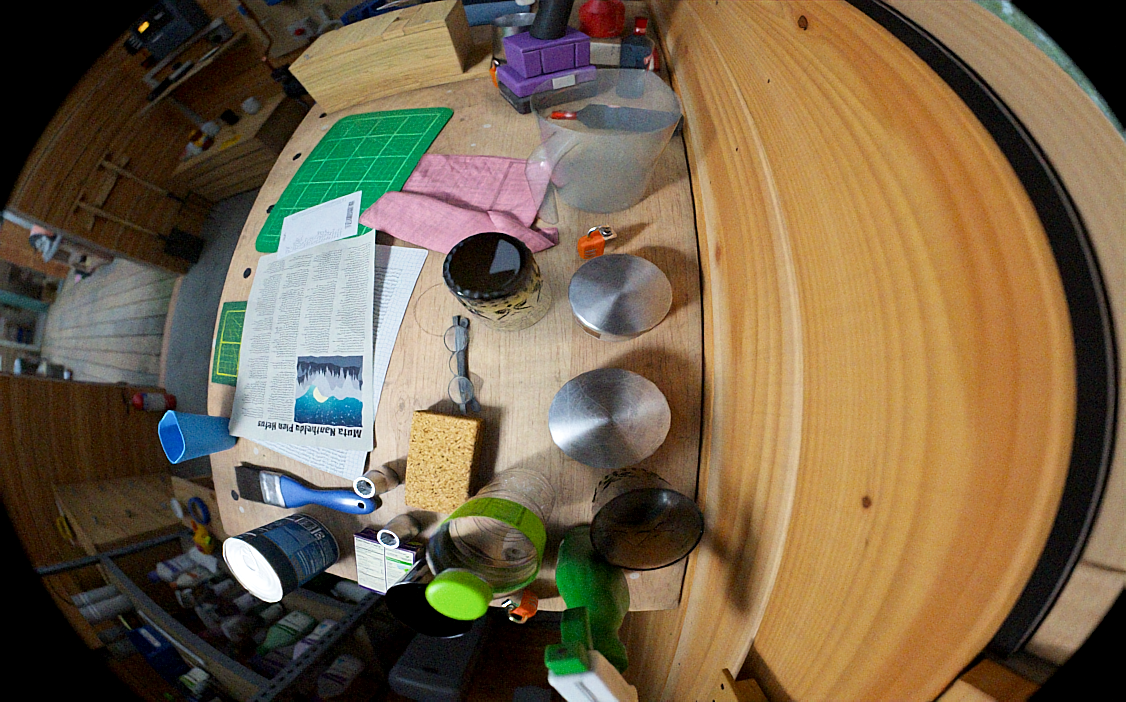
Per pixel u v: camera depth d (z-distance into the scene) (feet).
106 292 4.162
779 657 0.399
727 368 0.959
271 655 1.422
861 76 0.274
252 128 2.910
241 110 3.017
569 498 1.070
